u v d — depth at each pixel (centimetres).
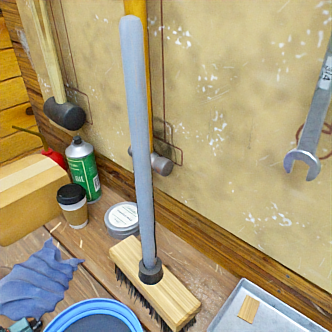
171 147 54.8
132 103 33.0
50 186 70.5
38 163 75.9
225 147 45.7
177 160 55.3
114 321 53.9
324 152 35.3
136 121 34.2
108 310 54.6
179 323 46.6
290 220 43.3
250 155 43.0
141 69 31.1
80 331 52.5
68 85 71.2
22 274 60.6
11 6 76.9
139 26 28.7
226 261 61.9
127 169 69.7
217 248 62.0
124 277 61.5
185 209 63.8
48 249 65.2
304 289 50.0
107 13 50.4
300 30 31.1
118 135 65.7
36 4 56.1
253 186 45.3
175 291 50.7
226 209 51.9
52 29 64.8
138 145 36.1
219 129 44.9
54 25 63.5
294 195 40.9
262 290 55.4
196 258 65.1
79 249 67.4
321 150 35.4
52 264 62.4
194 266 63.4
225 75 39.9
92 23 54.4
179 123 50.4
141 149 36.5
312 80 32.6
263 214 46.5
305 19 30.4
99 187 79.7
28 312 54.9
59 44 65.6
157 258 53.1
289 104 35.6
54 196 72.7
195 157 51.5
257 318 54.1
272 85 36.0
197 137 48.9
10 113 94.6
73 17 57.6
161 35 44.5
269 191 43.6
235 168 46.2
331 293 44.1
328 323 49.7
